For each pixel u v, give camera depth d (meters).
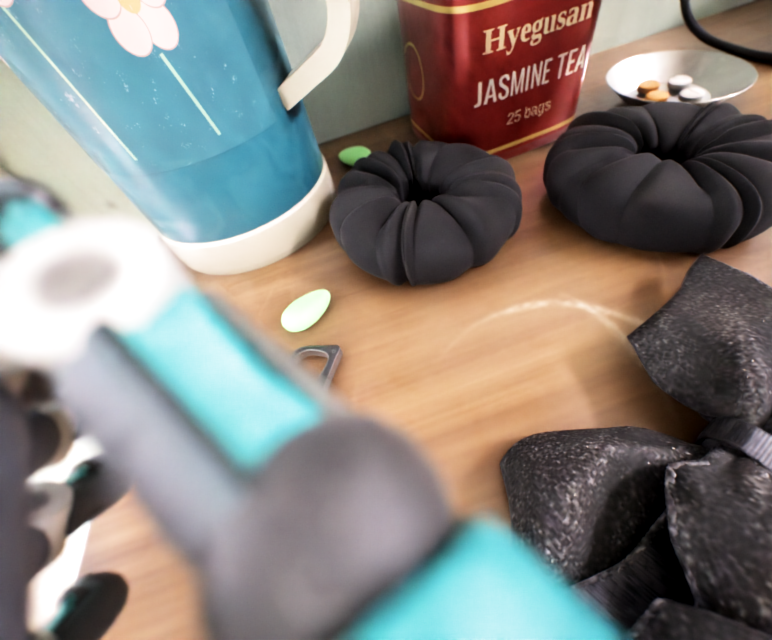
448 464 0.127
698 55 0.250
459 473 0.125
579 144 0.181
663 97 0.236
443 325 0.165
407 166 0.196
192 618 0.113
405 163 0.197
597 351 0.143
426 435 0.135
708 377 0.111
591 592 0.088
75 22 0.119
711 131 0.169
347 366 0.161
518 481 0.108
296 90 0.171
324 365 0.163
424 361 0.155
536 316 0.159
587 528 0.094
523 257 0.182
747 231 0.146
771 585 0.071
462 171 0.183
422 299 0.177
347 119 0.304
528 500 0.101
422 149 0.200
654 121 0.182
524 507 0.101
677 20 0.324
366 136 0.300
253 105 0.162
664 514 0.093
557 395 0.135
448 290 0.178
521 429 0.130
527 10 0.175
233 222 0.190
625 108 0.188
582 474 0.098
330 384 0.157
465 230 0.164
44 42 0.123
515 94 0.205
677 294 0.136
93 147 0.159
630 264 0.167
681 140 0.176
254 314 0.192
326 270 0.204
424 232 0.159
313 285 0.198
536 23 0.181
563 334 0.151
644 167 0.156
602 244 0.178
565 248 0.181
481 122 0.212
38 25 0.119
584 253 0.176
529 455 0.112
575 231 0.187
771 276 0.150
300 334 0.178
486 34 0.177
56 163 0.266
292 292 0.198
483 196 0.171
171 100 0.143
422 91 0.234
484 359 0.150
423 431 0.136
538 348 0.149
